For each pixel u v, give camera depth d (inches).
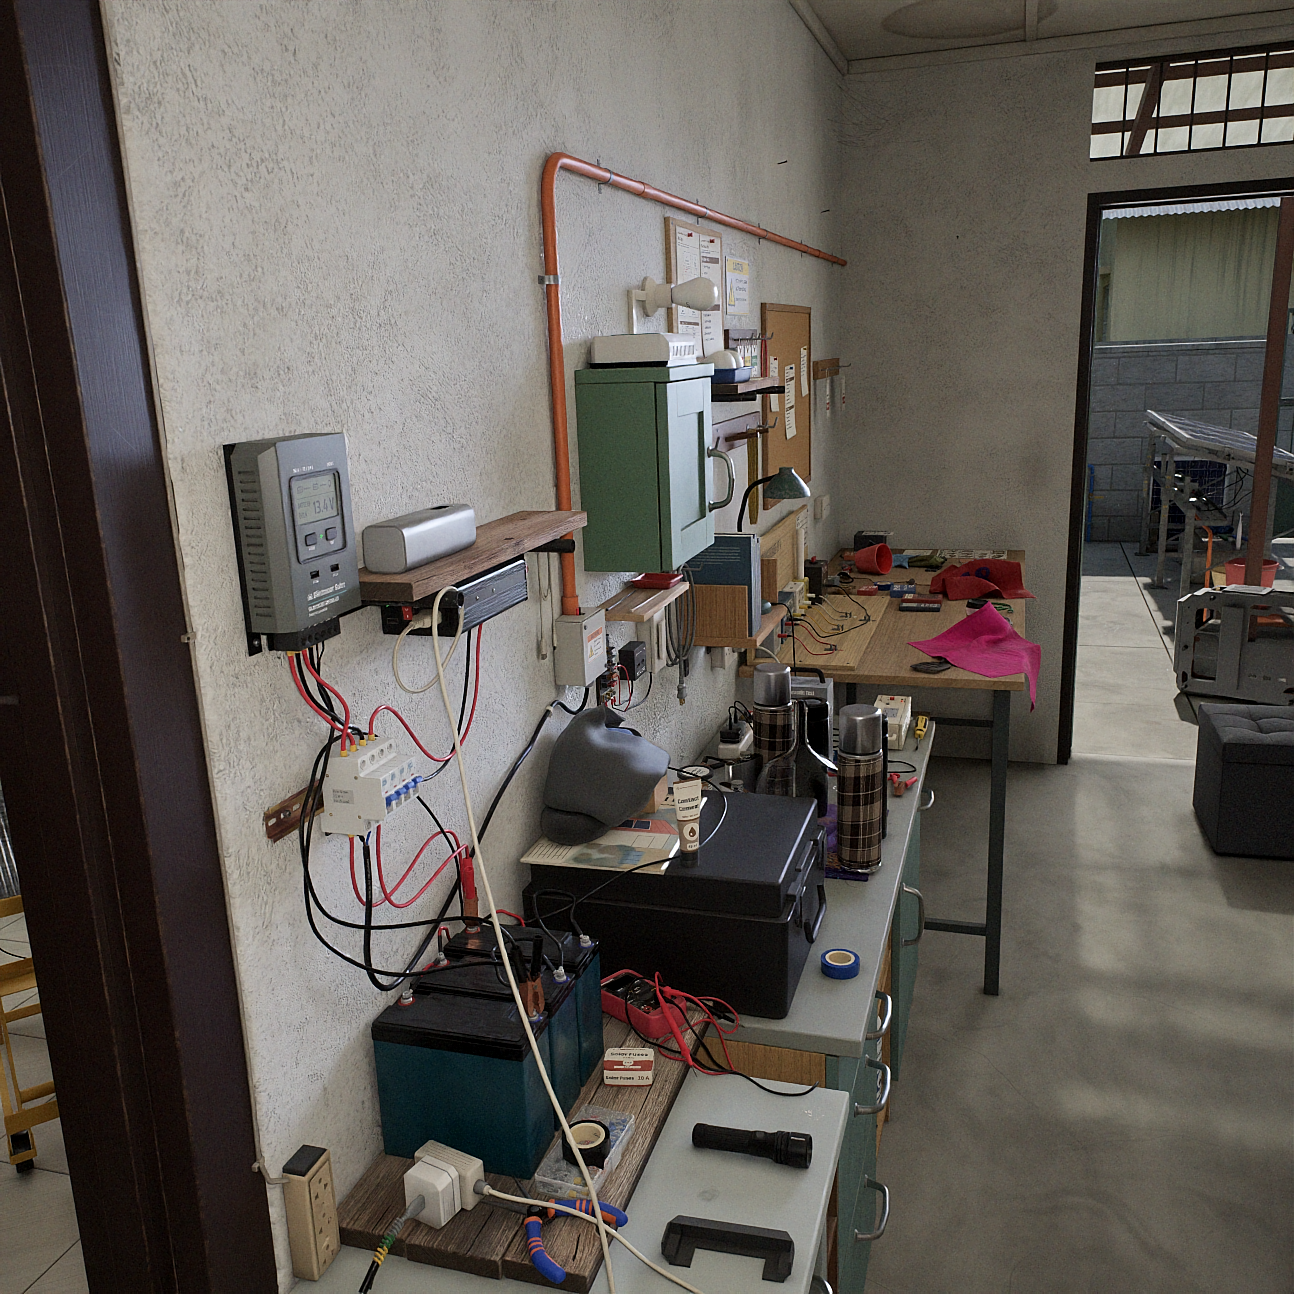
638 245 83.71
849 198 171.16
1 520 36.57
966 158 165.39
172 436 38.80
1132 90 196.60
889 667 116.07
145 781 38.40
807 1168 52.38
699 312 98.12
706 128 99.80
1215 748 149.41
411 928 55.57
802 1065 62.99
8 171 33.97
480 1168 49.17
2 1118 106.57
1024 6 142.68
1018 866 148.05
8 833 105.27
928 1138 98.86
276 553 41.43
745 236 115.00
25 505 36.19
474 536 53.54
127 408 37.01
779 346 130.83
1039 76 160.37
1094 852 151.26
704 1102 57.12
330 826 47.56
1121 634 257.48
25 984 120.73
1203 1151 96.38
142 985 40.30
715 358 92.37
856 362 176.46
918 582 154.73
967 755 186.16
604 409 72.66
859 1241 75.26
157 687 38.75
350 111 47.97
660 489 73.01
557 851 66.55
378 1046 51.49
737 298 112.32
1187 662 212.52
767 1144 52.48
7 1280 87.91
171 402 38.61
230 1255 43.80
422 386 54.52
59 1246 90.97
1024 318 168.19
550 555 68.27
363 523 50.08
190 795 40.52
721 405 108.53
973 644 120.07
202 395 40.01
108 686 37.56
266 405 43.37
